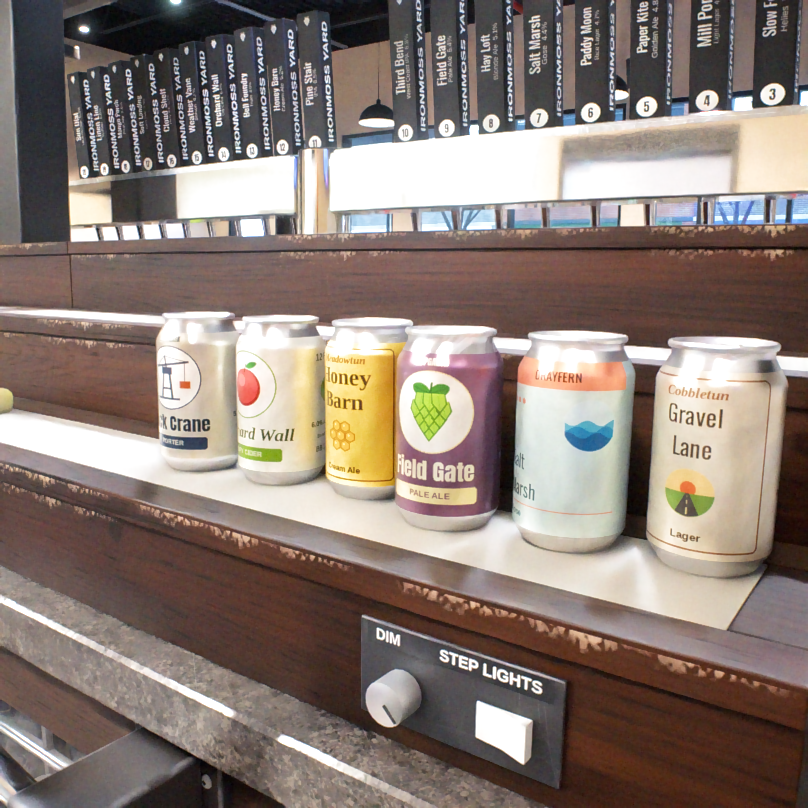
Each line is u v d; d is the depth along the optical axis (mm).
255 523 479
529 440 433
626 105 8251
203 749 468
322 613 441
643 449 505
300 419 558
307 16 1569
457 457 455
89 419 810
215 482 574
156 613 536
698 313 647
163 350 588
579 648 345
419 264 803
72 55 6872
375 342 512
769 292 613
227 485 567
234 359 602
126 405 827
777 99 1119
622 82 6578
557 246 708
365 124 8290
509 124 1388
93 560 574
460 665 385
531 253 729
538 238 718
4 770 449
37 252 1211
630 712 339
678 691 321
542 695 360
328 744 419
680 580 398
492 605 369
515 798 376
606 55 1247
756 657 315
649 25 1198
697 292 645
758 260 615
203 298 1002
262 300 940
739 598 376
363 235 835
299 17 1582
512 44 1367
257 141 1724
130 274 1085
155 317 948
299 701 461
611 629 340
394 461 526
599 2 1233
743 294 625
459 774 395
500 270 750
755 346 379
